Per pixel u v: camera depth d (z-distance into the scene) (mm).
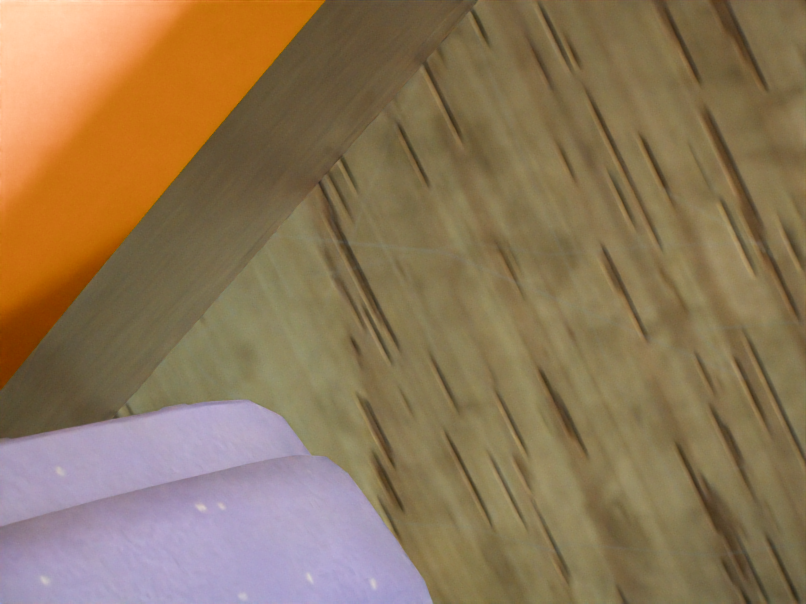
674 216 151
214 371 172
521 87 152
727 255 150
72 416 151
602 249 154
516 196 155
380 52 130
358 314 164
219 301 169
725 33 144
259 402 171
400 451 167
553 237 155
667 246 152
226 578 61
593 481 161
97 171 59
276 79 105
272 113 113
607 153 151
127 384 165
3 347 69
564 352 158
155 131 61
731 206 149
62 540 58
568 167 153
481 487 165
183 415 67
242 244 153
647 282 153
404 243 160
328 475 69
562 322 157
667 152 149
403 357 164
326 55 112
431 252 160
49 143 52
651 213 151
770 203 147
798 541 156
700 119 147
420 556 170
